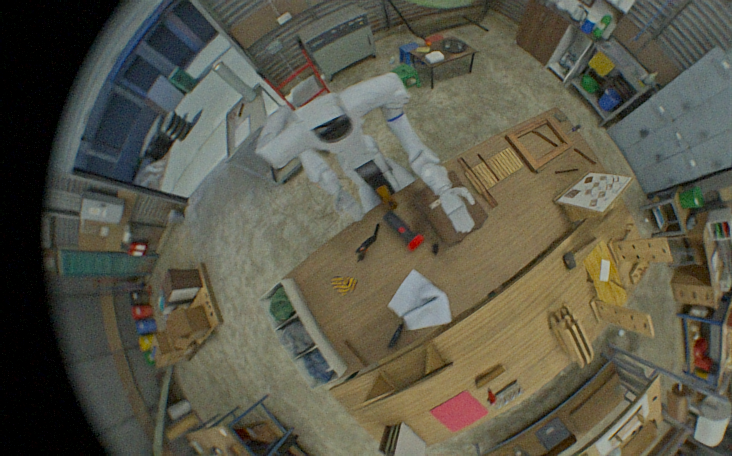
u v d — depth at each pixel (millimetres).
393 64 1964
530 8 1329
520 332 888
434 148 1813
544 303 902
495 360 874
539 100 1892
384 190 759
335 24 1221
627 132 1551
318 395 1552
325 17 1260
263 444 1395
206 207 1797
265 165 1833
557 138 999
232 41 796
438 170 637
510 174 961
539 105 1882
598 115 1888
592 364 1559
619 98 1478
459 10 2010
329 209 1760
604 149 1827
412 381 865
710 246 936
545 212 950
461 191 614
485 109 1866
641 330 551
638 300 1623
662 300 1606
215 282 1682
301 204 1770
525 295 908
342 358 878
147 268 1513
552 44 1562
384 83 429
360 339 890
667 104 875
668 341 1524
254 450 1204
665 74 801
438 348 885
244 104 1098
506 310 901
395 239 941
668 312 1580
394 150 1815
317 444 1454
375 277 923
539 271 919
